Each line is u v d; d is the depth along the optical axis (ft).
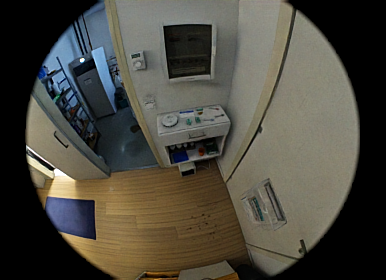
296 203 1.291
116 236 3.199
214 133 3.122
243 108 2.711
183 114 3.158
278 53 1.167
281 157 1.723
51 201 3.354
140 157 5.901
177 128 2.855
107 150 6.147
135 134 6.899
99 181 4.863
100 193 4.448
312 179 1.043
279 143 1.746
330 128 0.762
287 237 1.295
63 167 3.558
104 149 6.189
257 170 2.534
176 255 2.951
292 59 1.020
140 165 5.609
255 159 2.580
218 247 3.153
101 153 5.998
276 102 1.633
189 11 1.411
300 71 0.981
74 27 3.010
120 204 4.249
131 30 1.459
